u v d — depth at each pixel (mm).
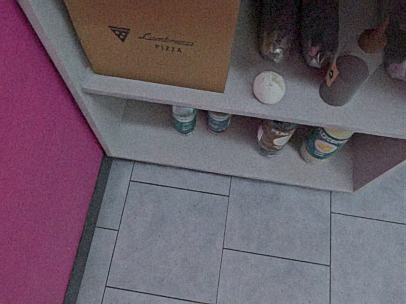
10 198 612
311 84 766
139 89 756
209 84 729
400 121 735
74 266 981
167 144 1101
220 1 522
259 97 730
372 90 762
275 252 1098
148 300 1043
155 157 1084
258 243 1108
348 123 732
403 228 1131
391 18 781
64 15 636
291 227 1128
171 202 1153
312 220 1137
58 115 751
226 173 1076
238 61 786
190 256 1091
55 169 776
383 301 1050
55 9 600
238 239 1111
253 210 1146
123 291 1051
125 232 1115
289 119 739
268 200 1159
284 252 1099
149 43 640
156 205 1149
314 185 1057
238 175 1076
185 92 754
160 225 1125
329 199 1163
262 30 776
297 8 796
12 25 545
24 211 668
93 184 1056
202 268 1078
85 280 1061
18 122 602
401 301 1050
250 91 757
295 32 775
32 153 665
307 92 758
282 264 1085
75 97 775
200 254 1093
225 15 545
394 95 758
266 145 995
